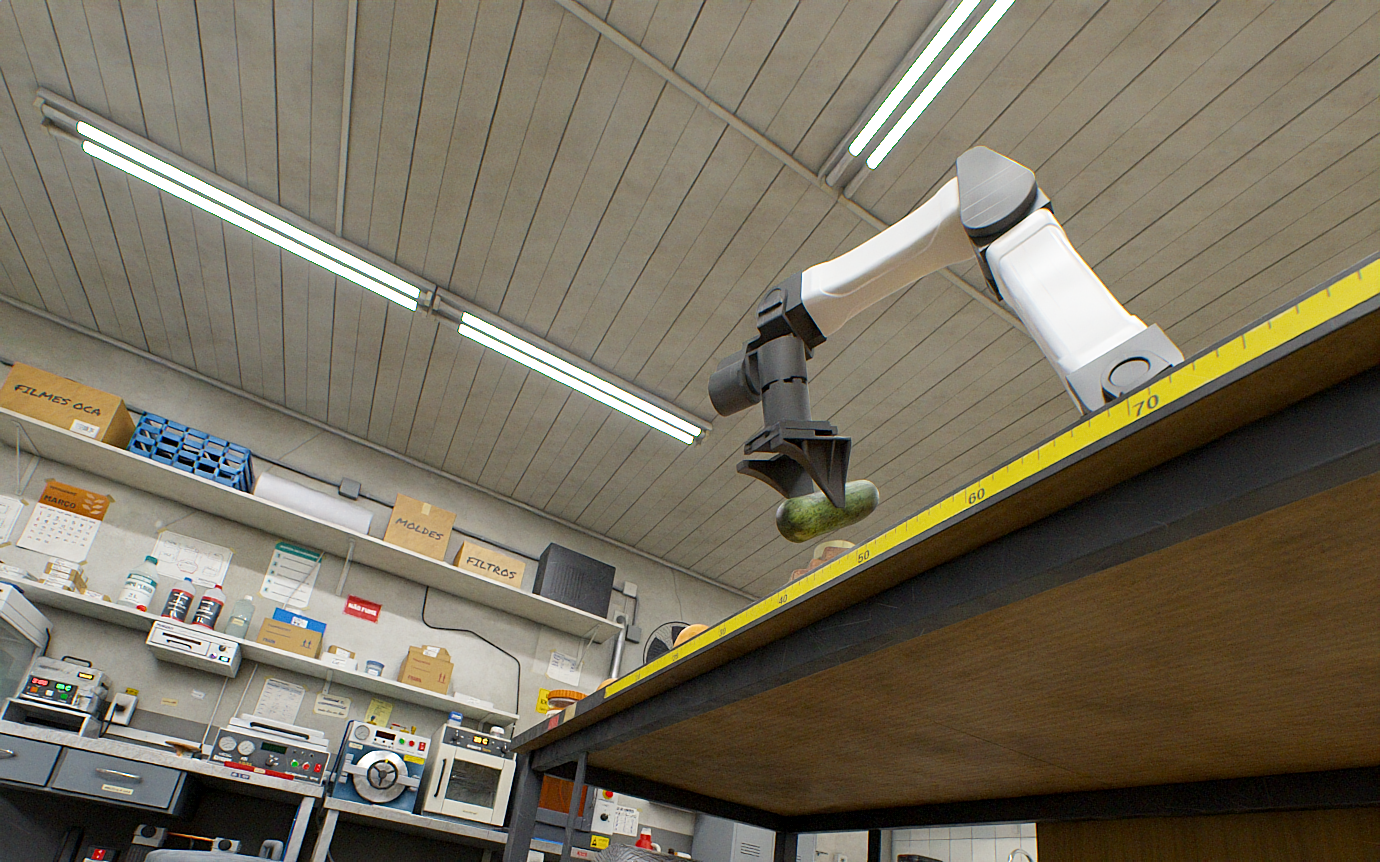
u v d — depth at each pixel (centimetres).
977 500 43.6
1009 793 108.0
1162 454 36.5
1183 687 62.5
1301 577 44.5
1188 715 68.2
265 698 302.6
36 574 276.3
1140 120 170.1
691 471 330.3
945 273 214.5
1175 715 68.7
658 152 195.4
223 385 323.8
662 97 182.2
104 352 306.5
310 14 177.3
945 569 49.2
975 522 44.6
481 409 312.4
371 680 303.6
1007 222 61.5
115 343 307.3
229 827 285.5
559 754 120.0
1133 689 64.6
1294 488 32.0
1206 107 165.6
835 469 80.1
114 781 220.4
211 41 187.0
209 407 321.0
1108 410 36.9
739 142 189.6
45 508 282.7
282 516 302.0
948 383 255.9
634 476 341.5
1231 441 34.1
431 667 315.6
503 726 346.2
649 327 253.9
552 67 179.8
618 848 108.9
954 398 262.2
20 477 281.6
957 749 90.9
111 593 286.3
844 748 99.1
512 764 304.0
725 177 199.0
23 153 228.0
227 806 286.9
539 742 128.2
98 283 277.5
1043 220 59.7
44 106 206.0
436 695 311.9
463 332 261.9
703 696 77.3
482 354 280.4
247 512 303.7
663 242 221.2
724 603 431.5
